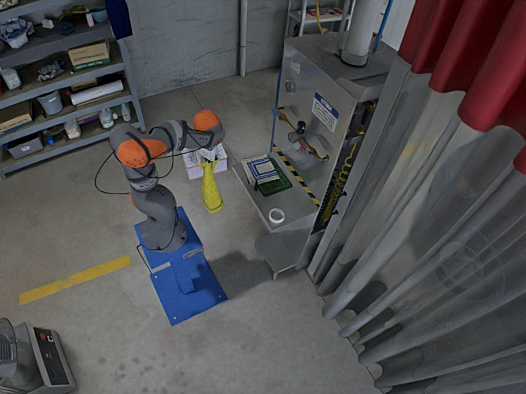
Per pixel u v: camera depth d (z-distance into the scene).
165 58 3.831
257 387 2.090
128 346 2.204
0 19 2.011
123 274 2.572
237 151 3.544
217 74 4.408
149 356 2.174
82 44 2.559
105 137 3.482
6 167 3.042
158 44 3.635
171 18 3.450
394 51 1.606
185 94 4.188
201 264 2.672
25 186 3.086
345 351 2.274
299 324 2.403
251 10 3.840
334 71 1.396
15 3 2.024
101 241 2.751
